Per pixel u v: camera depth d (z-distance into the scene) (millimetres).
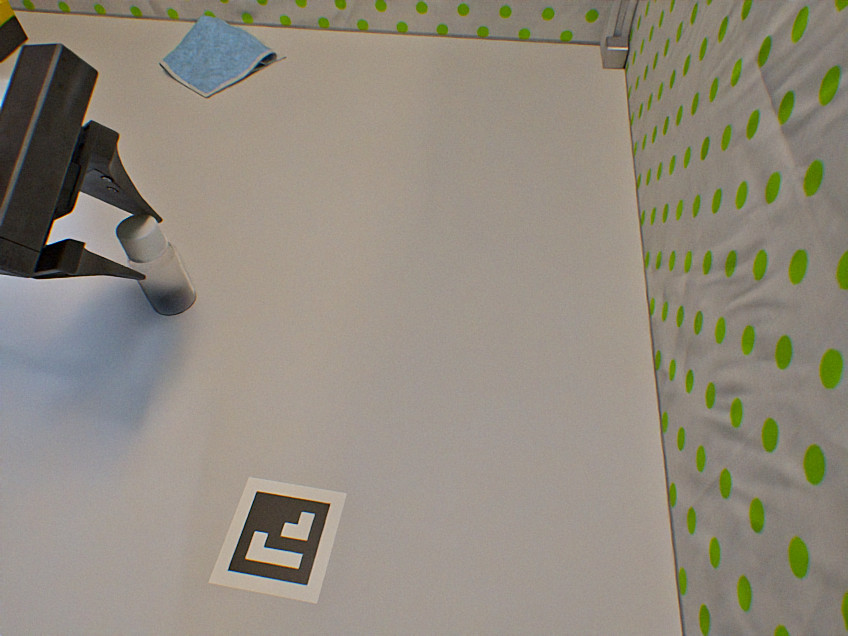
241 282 547
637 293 530
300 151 669
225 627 369
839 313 235
